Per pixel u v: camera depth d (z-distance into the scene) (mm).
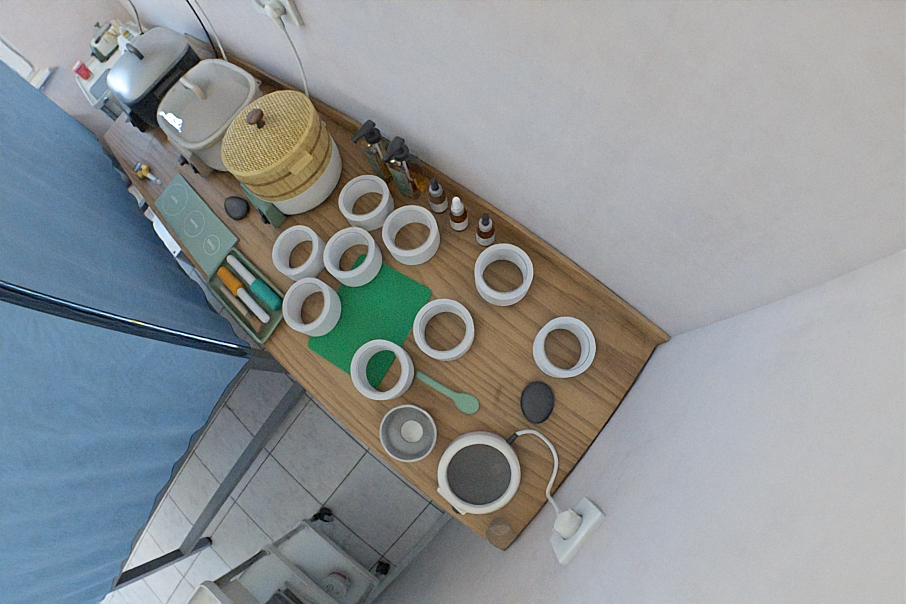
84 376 414
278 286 709
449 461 577
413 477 620
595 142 365
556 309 674
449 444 606
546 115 379
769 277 324
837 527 124
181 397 680
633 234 456
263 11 502
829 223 219
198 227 747
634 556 286
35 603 375
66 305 355
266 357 965
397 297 688
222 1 563
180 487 1427
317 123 600
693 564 213
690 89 232
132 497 663
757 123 211
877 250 192
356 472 1432
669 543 257
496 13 289
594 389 639
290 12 463
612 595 265
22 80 633
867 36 101
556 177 471
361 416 647
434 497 610
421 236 717
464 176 653
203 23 742
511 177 549
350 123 743
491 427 634
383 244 717
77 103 1228
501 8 280
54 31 861
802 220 241
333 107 754
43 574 405
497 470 578
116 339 447
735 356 365
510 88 377
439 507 1389
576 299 676
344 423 645
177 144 695
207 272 719
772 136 209
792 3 123
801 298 293
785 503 174
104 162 986
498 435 630
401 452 610
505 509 600
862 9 92
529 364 655
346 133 784
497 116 438
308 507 1402
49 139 608
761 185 252
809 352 241
